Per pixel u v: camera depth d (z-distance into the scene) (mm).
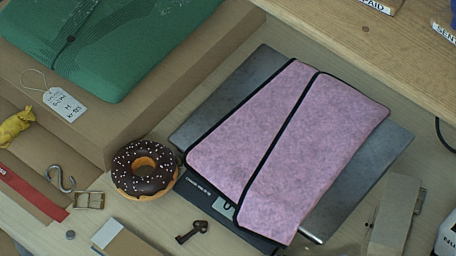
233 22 1809
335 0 1355
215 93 1762
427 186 1705
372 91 1810
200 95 1810
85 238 1661
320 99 1745
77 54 1713
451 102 1266
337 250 1644
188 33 1761
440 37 1320
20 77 1748
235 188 1661
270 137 1709
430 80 1284
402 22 1334
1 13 1764
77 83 1712
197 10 1785
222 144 1703
